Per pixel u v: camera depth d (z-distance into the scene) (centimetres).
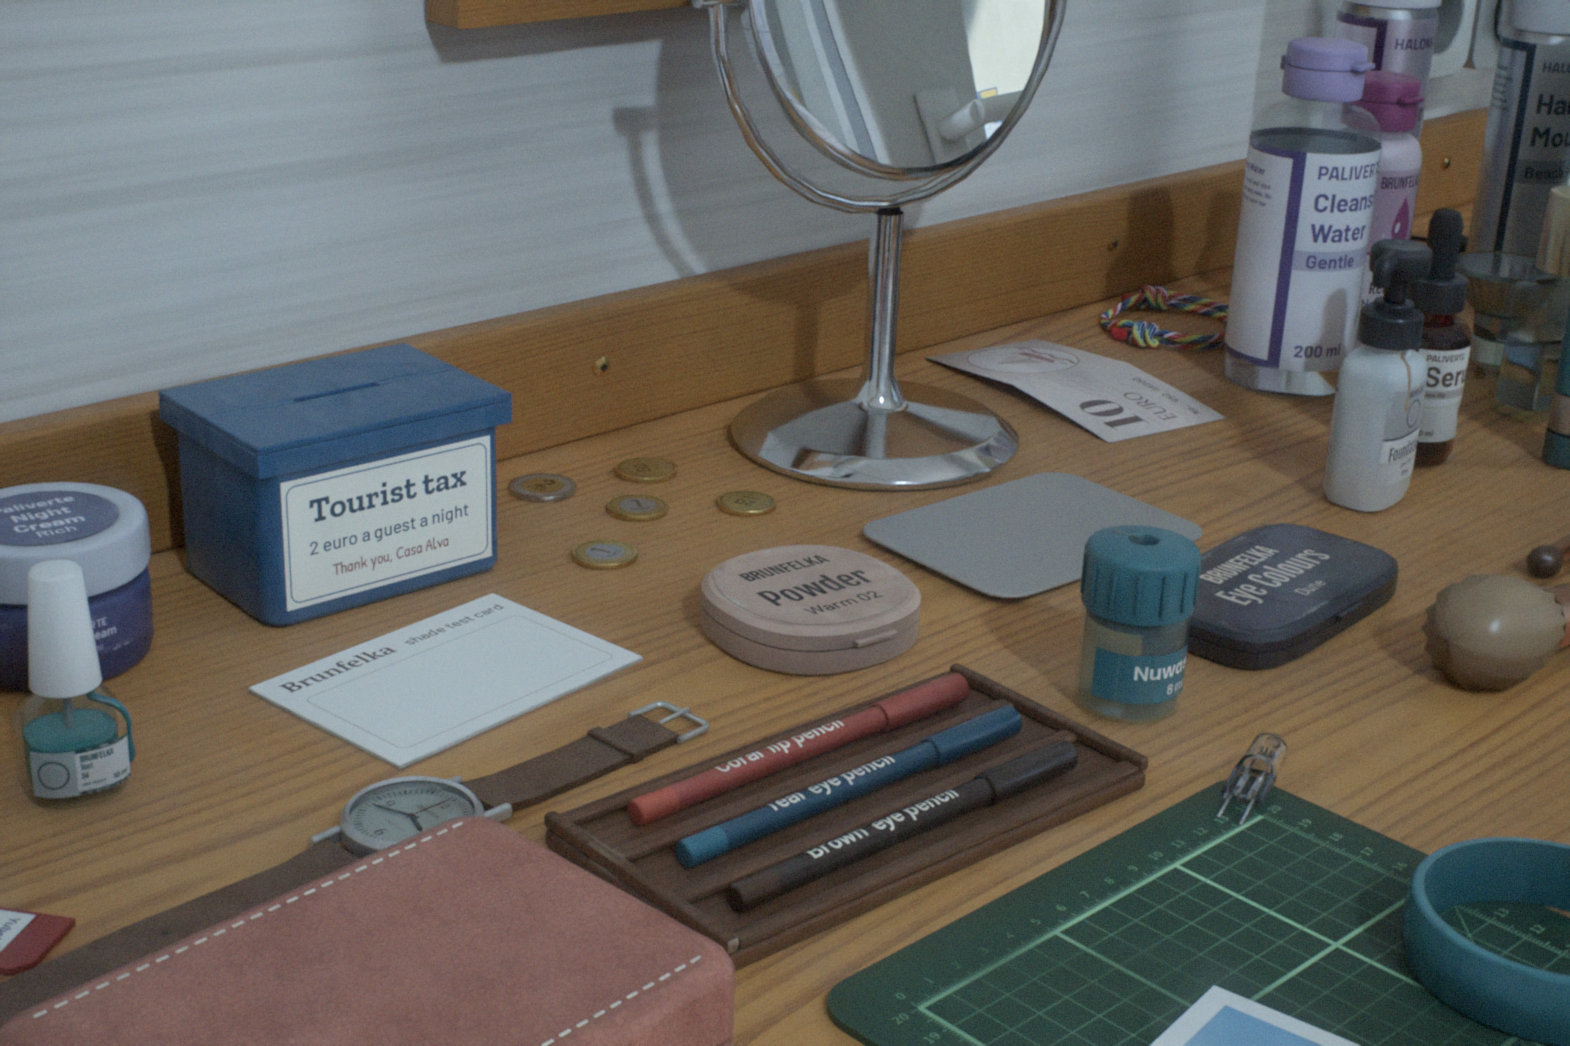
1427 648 68.8
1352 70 90.5
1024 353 99.0
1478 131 130.0
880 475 82.5
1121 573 63.4
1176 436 90.0
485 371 82.1
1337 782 62.4
